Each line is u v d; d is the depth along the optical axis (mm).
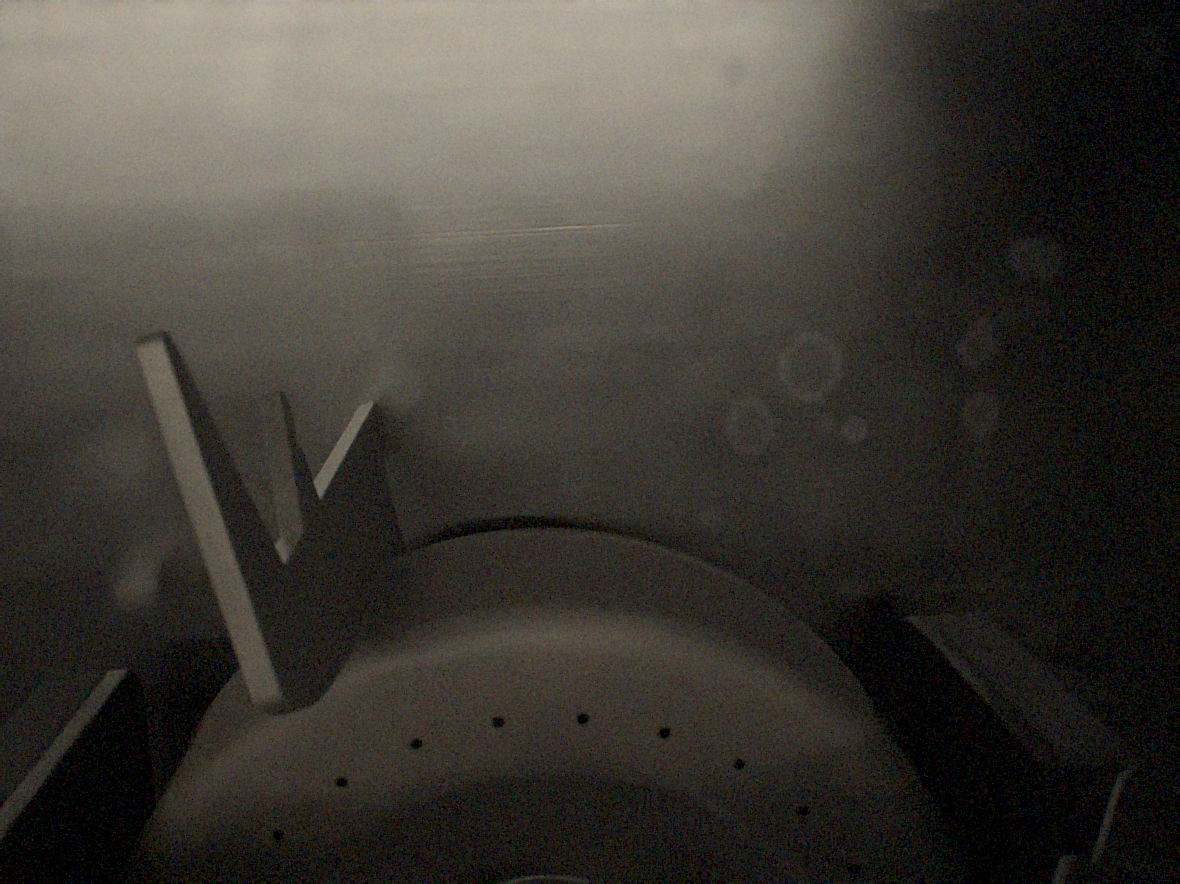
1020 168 142
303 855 101
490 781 102
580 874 112
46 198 137
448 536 144
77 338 139
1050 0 140
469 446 143
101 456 141
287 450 94
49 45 135
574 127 139
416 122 138
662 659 100
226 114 137
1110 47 141
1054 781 96
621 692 101
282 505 92
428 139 138
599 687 100
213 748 101
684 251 141
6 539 142
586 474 144
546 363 142
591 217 140
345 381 141
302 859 101
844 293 143
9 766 105
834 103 140
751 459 145
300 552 88
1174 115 142
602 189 140
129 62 136
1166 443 147
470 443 143
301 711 99
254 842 101
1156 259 145
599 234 141
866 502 146
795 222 142
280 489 92
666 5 138
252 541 77
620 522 145
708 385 144
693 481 145
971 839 114
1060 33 141
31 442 140
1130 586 150
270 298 140
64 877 105
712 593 114
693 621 103
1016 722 104
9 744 109
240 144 137
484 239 140
